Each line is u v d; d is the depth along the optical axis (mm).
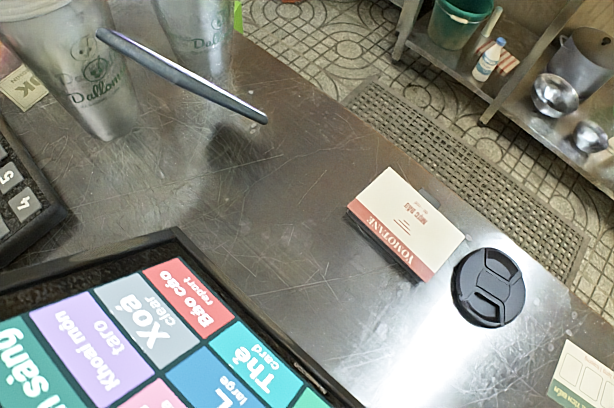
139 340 160
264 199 331
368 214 316
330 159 353
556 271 1292
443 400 270
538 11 1578
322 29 1744
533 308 305
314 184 341
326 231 323
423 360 282
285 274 305
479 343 290
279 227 321
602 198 1457
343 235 322
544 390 276
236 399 165
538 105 1357
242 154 349
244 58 401
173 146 348
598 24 1438
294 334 285
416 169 356
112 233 308
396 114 1547
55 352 133
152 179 332
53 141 343
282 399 180
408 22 1447
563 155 1334
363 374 275
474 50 1528
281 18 1760
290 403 182
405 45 1570
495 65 1365
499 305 295
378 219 315
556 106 1423
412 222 316
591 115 1431
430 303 302
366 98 1565
